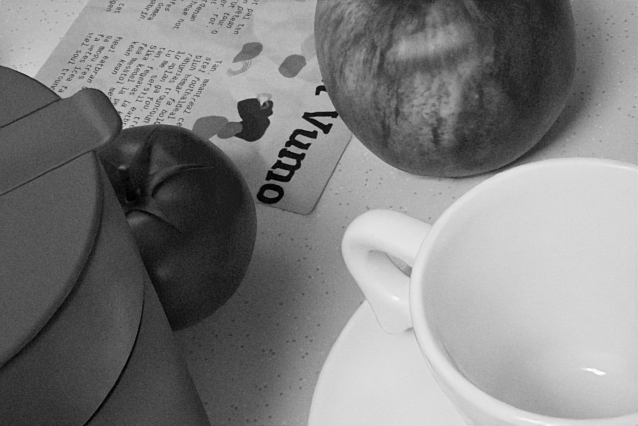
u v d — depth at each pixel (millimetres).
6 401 245
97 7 470
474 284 307
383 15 362
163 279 350
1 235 255
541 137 386
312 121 424
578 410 328
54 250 251
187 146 365
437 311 289
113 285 263
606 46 425
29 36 467
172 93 440
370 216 313
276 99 432
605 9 435
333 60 373
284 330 379
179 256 351
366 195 404
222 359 376
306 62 439
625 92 413
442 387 277
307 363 372
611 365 330
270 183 411
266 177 413
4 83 279
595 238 309
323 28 376
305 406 364
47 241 252
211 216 356
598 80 417
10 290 246
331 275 388
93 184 259
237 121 428
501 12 354
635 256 308
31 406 250
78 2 474
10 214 257
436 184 402
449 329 296
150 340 286
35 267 249
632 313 318
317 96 430
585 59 423
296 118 425
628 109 409
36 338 243
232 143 423
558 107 378
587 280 318
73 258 249
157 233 350
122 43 457
